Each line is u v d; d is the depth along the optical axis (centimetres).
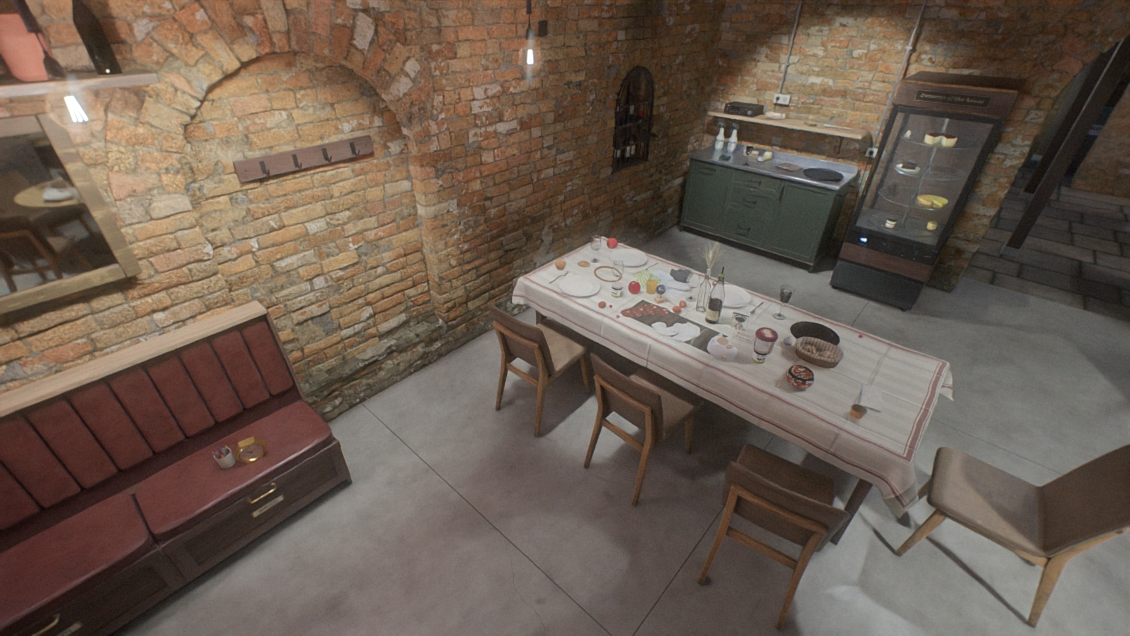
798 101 479.5
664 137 500.9
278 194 256.5
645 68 431.1
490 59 309.7
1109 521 180.7
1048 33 353.3
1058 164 471.5
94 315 210.3
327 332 309.1
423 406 330.2
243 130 234.6
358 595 227.2
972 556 244.4
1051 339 397.8
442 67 286.3
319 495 261.8
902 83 363.5
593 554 244.3
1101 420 322.7
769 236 499.6
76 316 204.7
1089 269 499.2
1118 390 347.2
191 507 213.5
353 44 245.9
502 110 331.6
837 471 287.3
